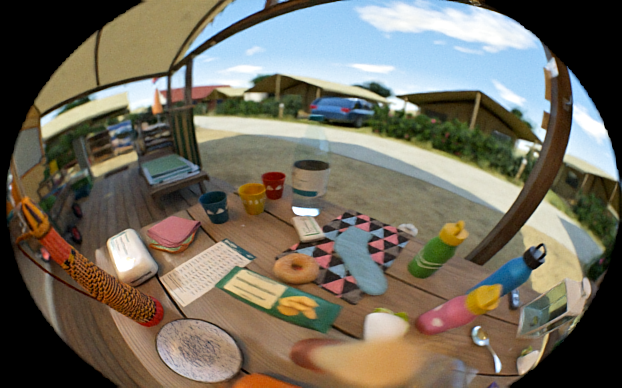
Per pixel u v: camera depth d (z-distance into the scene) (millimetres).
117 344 182
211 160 2841
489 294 156
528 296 227
